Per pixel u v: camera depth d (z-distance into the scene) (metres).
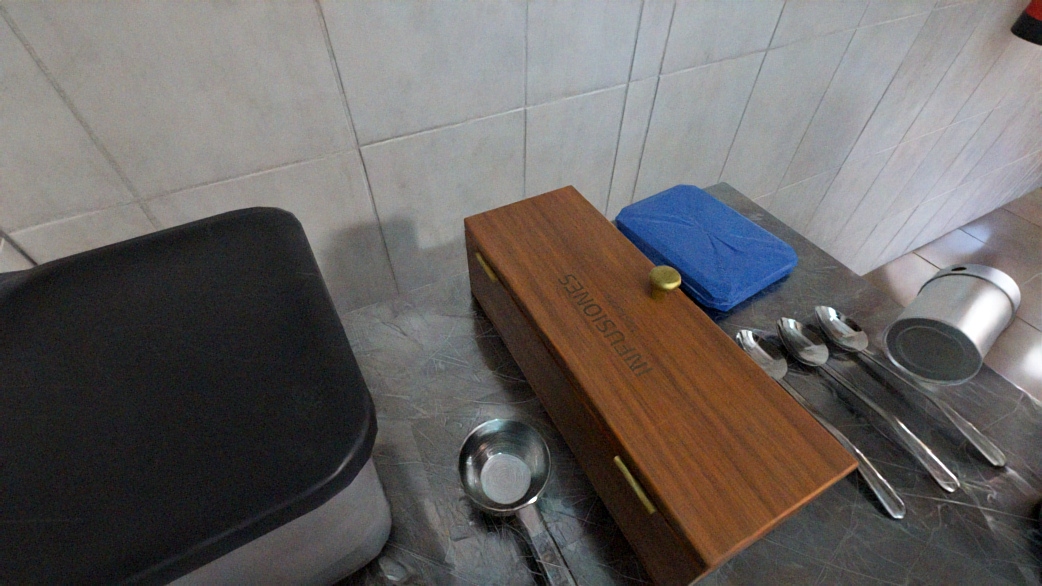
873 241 1.475
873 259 1.602
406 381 0.320
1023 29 0.877
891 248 1.615
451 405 0.308
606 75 0.575
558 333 0.257
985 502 0.268
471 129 0.537
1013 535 0.256
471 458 0.273
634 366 0.243
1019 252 1.760
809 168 0.971
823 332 0.343
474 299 0.372
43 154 0.372
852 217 1.260
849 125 0.931
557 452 0.287
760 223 0.439
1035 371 1.399
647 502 0.205
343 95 0.450
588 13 0.510
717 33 0.614
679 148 0.732
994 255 1.747
